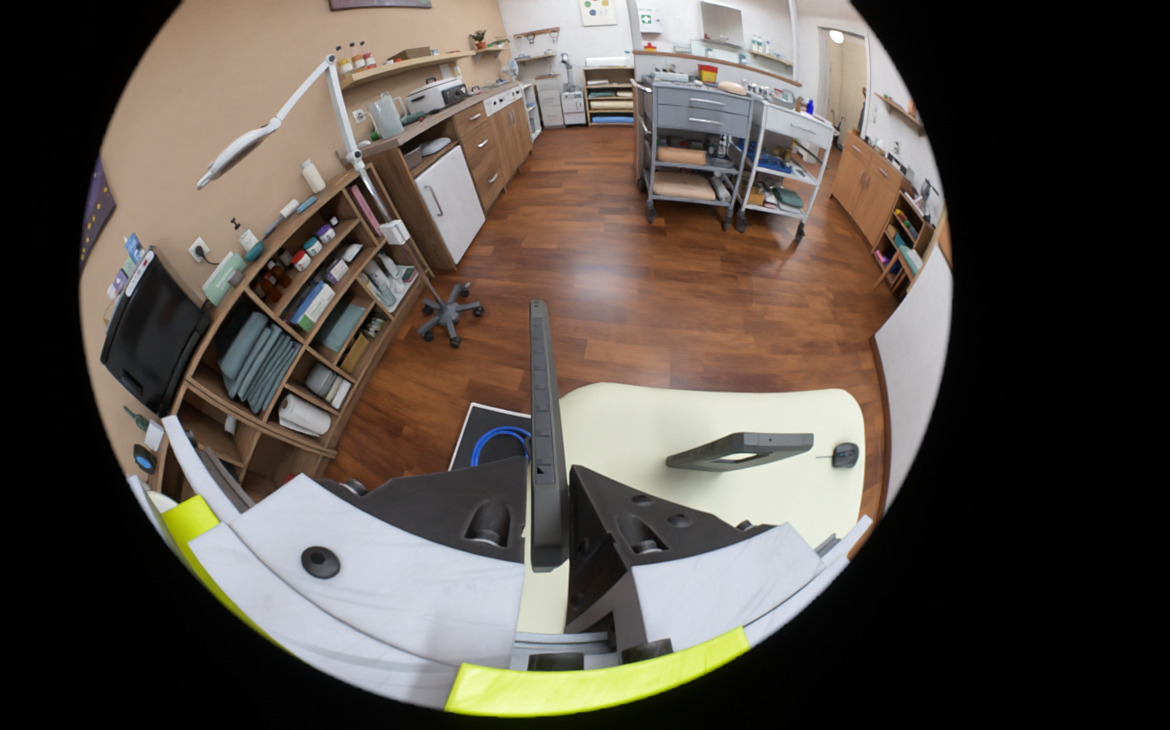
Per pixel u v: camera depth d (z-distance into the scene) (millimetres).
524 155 2451
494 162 1872
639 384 888
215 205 552
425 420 964
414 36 1337
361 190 1160
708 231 1348
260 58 483
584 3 2015
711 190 1271
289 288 770
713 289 1074
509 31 2612
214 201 544
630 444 255
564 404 325
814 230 1095
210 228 548
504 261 1544
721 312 981
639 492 55
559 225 1676
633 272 1272
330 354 966
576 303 1223
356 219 1010
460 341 1195
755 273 1054
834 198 1190
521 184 2219
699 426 241
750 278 1045
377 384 1126
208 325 453
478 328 1247
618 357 988
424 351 1215
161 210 292
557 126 3346
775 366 720
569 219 1701
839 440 115
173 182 322
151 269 213
